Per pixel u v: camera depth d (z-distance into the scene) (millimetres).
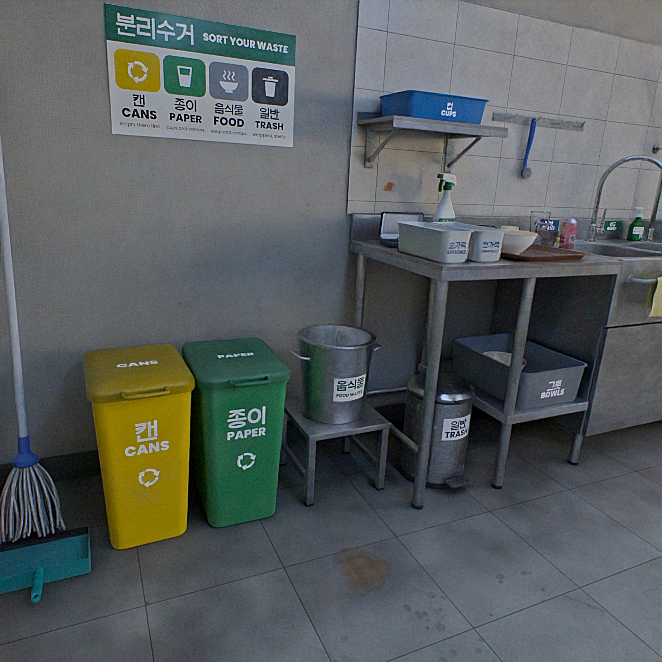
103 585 1500
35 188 1691
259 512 1807
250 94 1880
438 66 2148
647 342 2189
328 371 1841
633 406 2273
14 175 1658
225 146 1897
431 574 1608
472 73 2221
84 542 1659
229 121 1876
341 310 2284
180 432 1598
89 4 1617
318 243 2153
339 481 2071
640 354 2192
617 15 2463
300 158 2024
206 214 1936
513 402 1973
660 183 2775
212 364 1662
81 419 1952
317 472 2125
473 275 1698
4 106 1599
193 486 1988
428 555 1689
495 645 1373
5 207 1588
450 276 1660
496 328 2623
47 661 1264
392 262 1906
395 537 1765
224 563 1608
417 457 1881
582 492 2084
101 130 1723
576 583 1603
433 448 2010
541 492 2069
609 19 2450
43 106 1640
